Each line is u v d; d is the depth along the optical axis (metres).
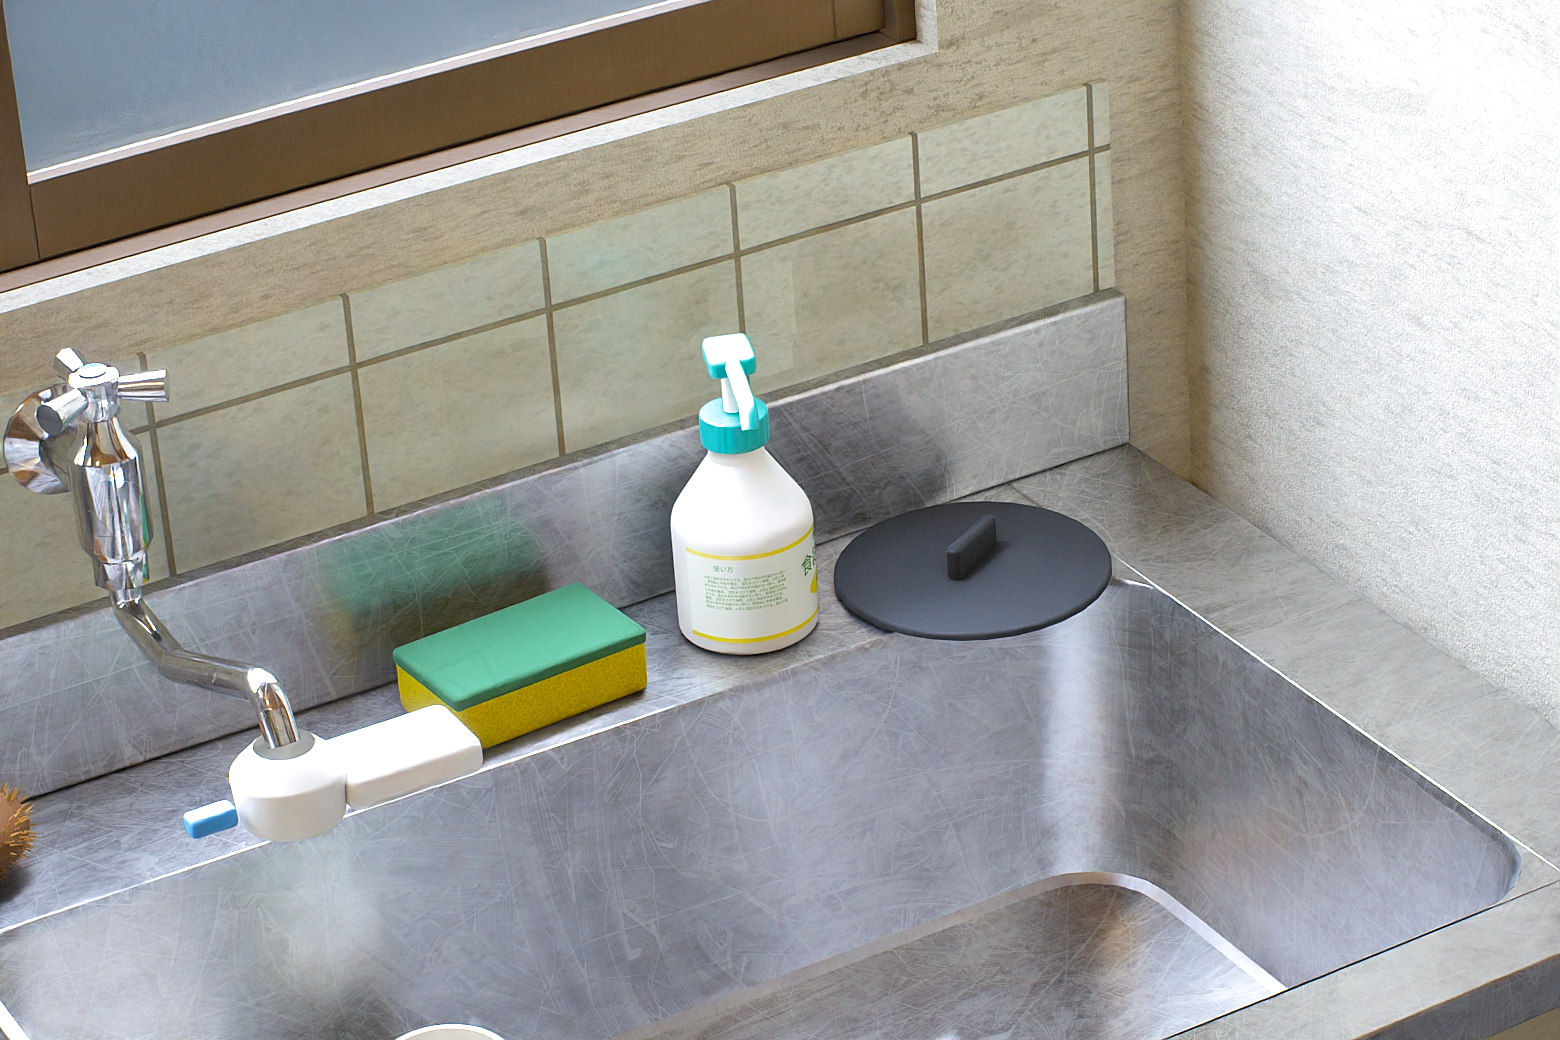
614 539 2.279
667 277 2.249
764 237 2.270
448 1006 2.198
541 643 2.199
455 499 2.224
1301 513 2.389
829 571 2.321
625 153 2.214
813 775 2.262
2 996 2.059
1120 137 2.367
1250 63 2.306
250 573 2.177
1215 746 2.265
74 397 2.014
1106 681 2.317
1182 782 2.304
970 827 2.326
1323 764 2.176
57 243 2.109
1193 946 2.300
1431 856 2.108
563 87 2.218
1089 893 2.352
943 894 2.329
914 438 2.352
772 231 2.271
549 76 2.212
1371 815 2.147
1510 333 2.164
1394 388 2.272
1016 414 2.380
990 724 2.308
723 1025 2.265
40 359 2.093
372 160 2.179
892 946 2.315
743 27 2.258
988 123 2.313
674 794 2.222
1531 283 2.136
